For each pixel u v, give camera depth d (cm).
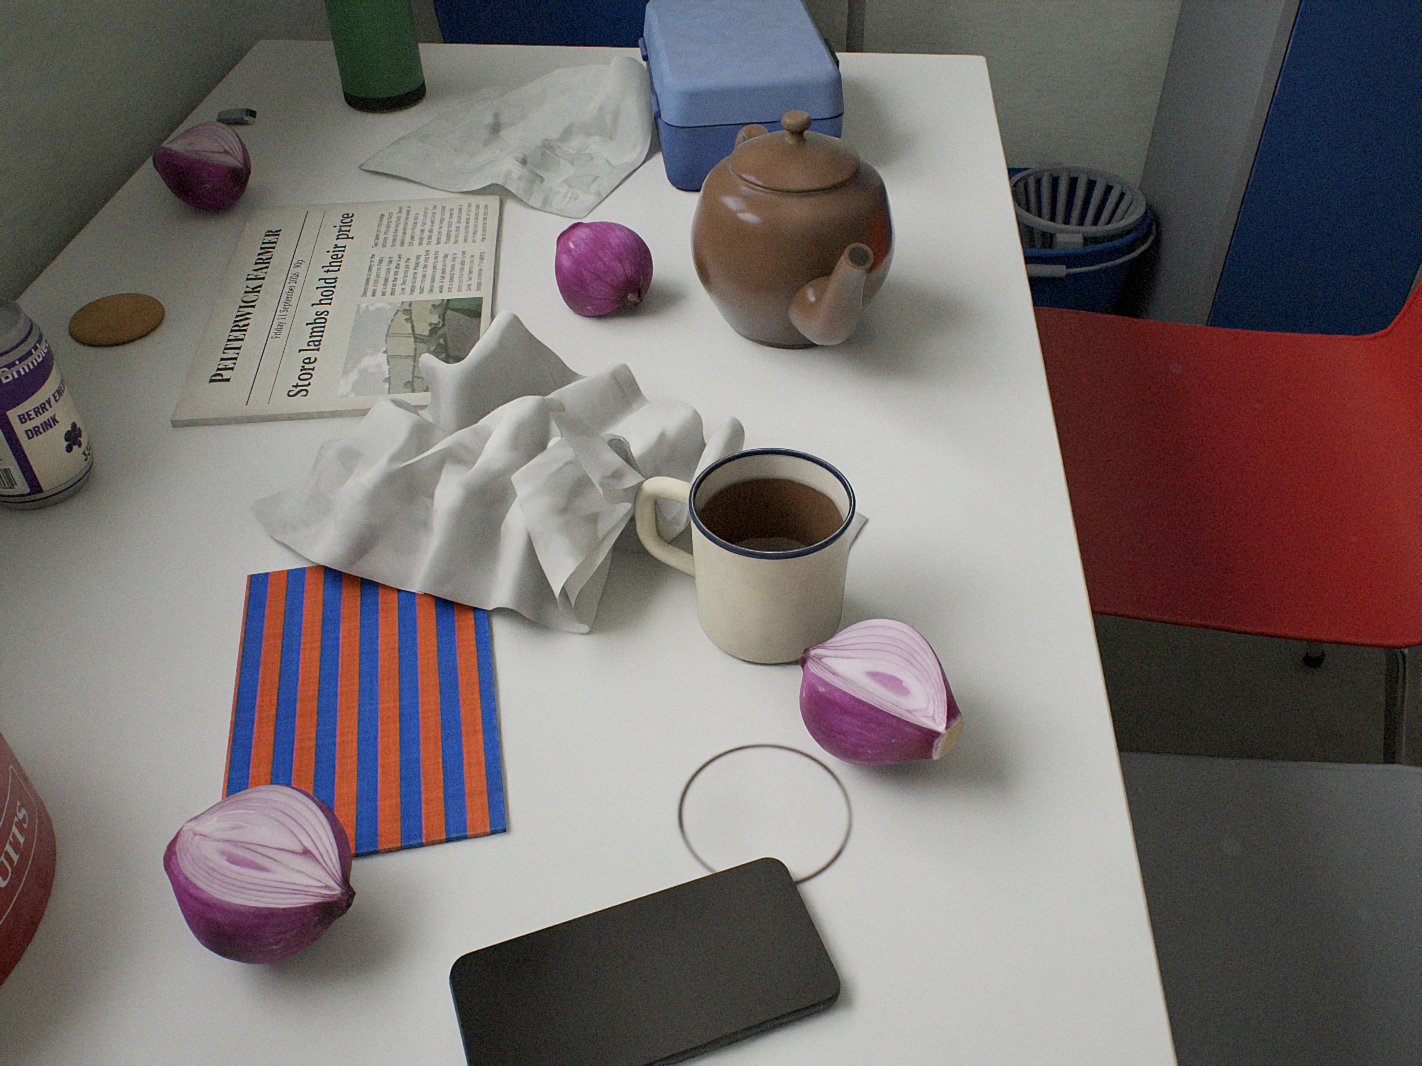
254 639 67.2
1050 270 190.3
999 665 65.7
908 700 58.3
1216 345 134.3
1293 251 172.3
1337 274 174.0
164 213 103.6
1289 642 165.9
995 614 68.5
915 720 57.0
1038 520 74.2
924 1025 51.2
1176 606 104.9
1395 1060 78.8
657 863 57.0
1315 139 161.8
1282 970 83.0
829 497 65.8
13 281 96.7
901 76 122.9
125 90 110.9
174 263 97.5
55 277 96.1
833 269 81.4
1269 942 84.3
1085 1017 51.4
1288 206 168.1
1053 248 195.3
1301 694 159.3
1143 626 168.3
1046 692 64.3
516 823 58.7
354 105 117.7
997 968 53.1
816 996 51.2
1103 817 58.6
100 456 79.6
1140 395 129.8
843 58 126.4
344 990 52.6
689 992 51.4
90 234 101.1
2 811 52.4
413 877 56.6
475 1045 49.9
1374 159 162.9
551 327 90.2
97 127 106.9
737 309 84.7
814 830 58.3
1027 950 53.7
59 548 73.2
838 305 78.0
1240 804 90.7
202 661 66.5
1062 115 208.4
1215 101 175.4
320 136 114.2
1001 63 203.6
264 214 102.0
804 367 86.1
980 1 197.5
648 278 90.3
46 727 63.3
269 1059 50.5
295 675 65.2
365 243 98.3
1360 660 163.4
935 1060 50.1
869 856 57.2
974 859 57.0
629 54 127.8
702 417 82.0
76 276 96.2
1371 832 89.3
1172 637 166.8
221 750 62.1
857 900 55.5
